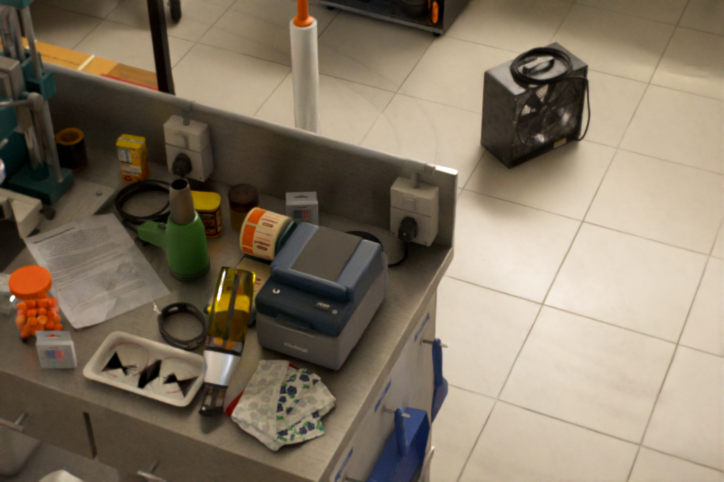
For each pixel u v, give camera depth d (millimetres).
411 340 2834
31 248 2883
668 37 5019
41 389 2636
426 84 4814
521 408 3687
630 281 4051
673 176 4416
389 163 2786
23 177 3002
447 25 5019
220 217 2920
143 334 2721
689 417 3655
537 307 3973
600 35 5034
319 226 2960
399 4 5053
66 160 3087
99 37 5062
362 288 2622
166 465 2628
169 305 2746
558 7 5179
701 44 4982
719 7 5167
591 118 4654
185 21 5136
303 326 2565
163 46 3820
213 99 4761
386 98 4754
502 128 4387
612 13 5144
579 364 3803
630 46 4978
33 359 2674
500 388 3740
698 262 4110
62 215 2963
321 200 2976
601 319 3934
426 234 2843
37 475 3280
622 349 3844
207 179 3085
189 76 4867
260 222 2765
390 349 2683
